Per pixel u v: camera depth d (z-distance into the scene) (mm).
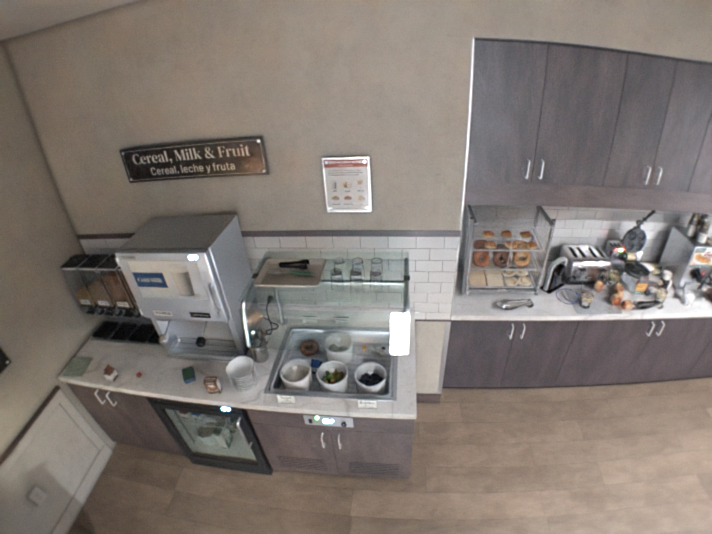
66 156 1907
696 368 2472
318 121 1708
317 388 2032
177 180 1943
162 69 1613
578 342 2409
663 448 2186
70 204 2094
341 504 2160
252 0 1424
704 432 2215
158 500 2159
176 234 1819
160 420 2108
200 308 1843
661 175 1898
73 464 2063
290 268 1934
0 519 1526
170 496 2189
